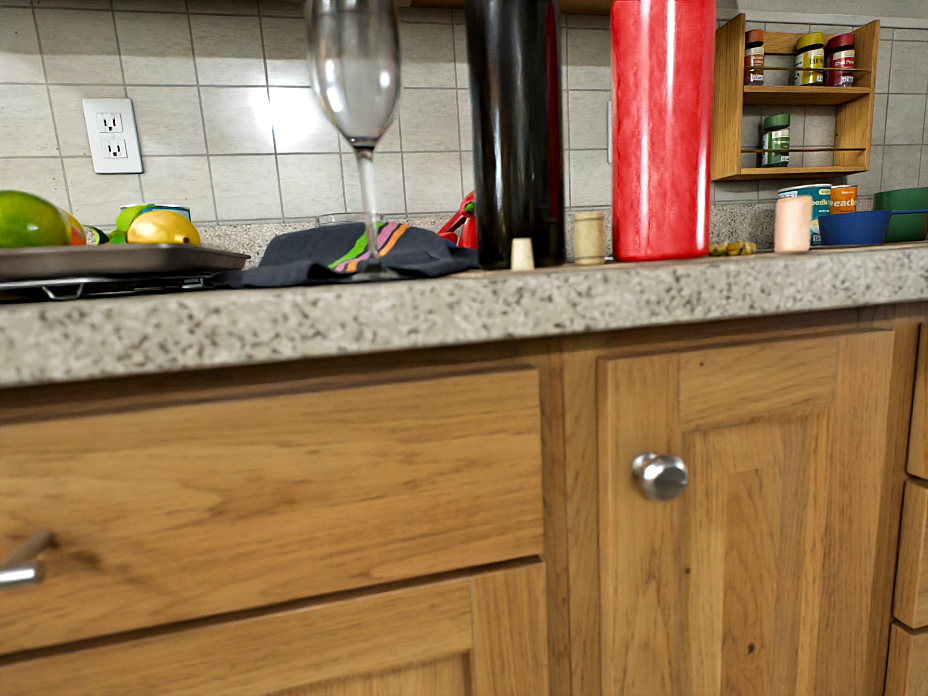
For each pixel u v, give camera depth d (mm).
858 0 999
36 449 267
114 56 742
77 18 726
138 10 740
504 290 279
